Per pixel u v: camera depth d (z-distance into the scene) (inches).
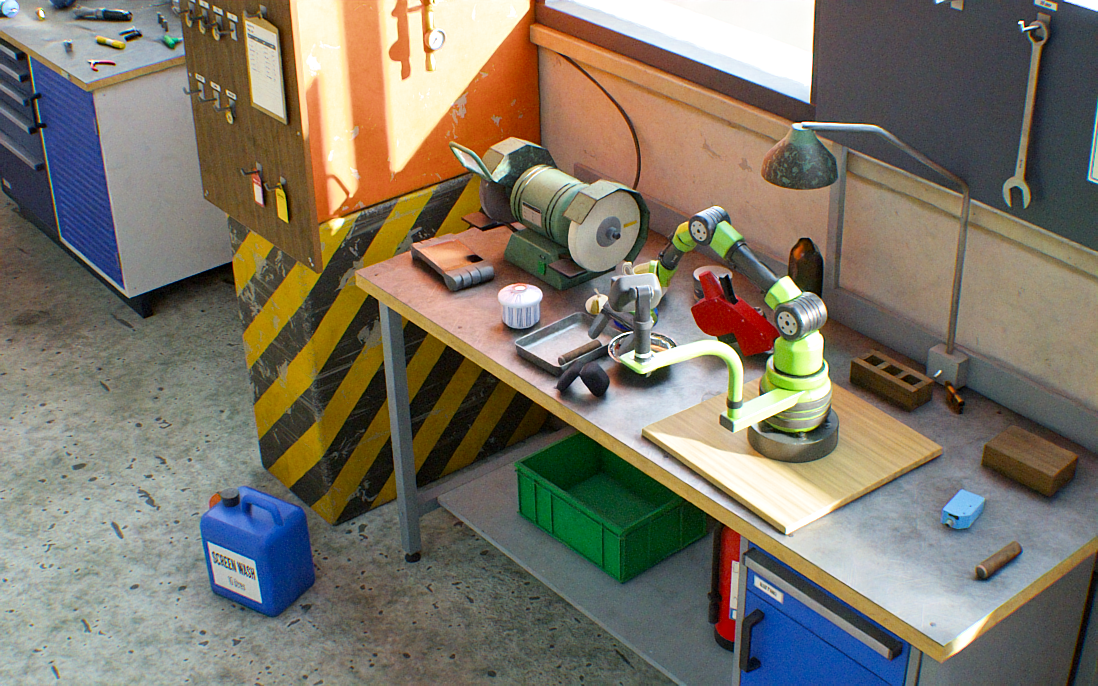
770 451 119.49
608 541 150.71
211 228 214.37
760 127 139.43
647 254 151.02
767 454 119.82
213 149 160.50
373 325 164.22
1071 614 120.99
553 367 131.79
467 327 139.79
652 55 148.89
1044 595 115.93
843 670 113.43
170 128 203.96
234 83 151.27
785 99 136.82
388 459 173.15
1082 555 110.70
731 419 114.36
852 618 109.60
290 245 153.53
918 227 130.35
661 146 153.55
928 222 129.24
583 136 162.98
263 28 141.31
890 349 134.68
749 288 144.70
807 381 116.92
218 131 158.01
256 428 179.55
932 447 120.45
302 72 140.66
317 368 161.69
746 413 114.99
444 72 156.91
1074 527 112.08
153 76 199.22
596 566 153.44
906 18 119.05
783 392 117.31
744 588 119.79
